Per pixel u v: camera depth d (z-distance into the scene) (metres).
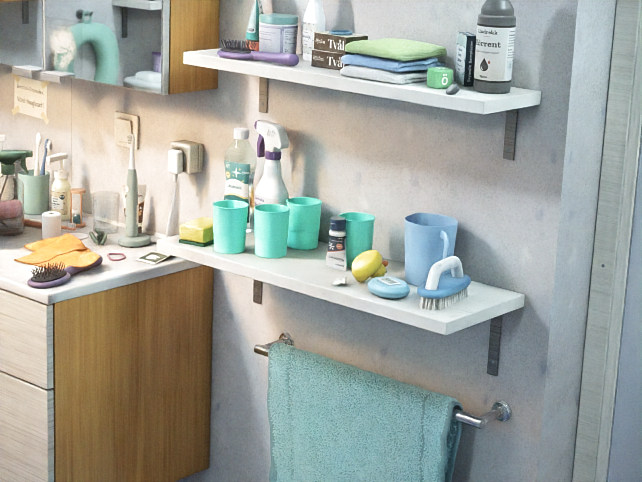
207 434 3.408
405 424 2.866
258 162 3.162
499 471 2.870
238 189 3.098
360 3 2.899
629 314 2.782
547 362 2.752
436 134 2.830
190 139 3.291
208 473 3.447
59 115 3.585
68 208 3.517
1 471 3.155
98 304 3.055
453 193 2.828
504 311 2.709
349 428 2.966
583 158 2.702
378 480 2.937
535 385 2.777
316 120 3.030
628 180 2.728
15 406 3.078
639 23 2.659
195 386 3.342
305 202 3.044
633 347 2.789
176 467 3.347
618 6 2.676
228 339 3.321
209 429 3.410
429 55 2.705
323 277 2.811
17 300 3.009
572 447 2.902
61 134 3.593
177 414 3.314
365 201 2.979
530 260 2.735
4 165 3.328
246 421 3.328
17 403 3.072
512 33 2.577
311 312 3.134
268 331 3.231
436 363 2.929
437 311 2.625
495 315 2.687
